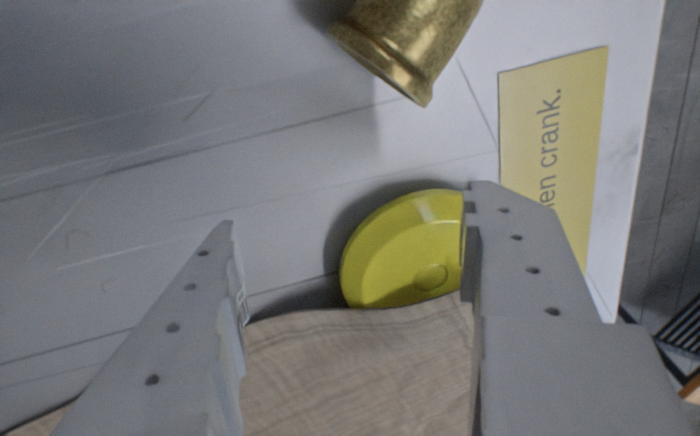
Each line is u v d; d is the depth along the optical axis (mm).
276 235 150
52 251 139
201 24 116
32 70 114
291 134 134
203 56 120
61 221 134
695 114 1509
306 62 125
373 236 143
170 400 66
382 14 103
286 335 167
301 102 130
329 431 199
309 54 124
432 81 110
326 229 152
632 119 152
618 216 171
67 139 124
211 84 123
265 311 164
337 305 169
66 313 150
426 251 146
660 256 1804
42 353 156
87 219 136
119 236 140
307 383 183
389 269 147
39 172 127
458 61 132
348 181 145
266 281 158
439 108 138
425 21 102
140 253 144
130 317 155
